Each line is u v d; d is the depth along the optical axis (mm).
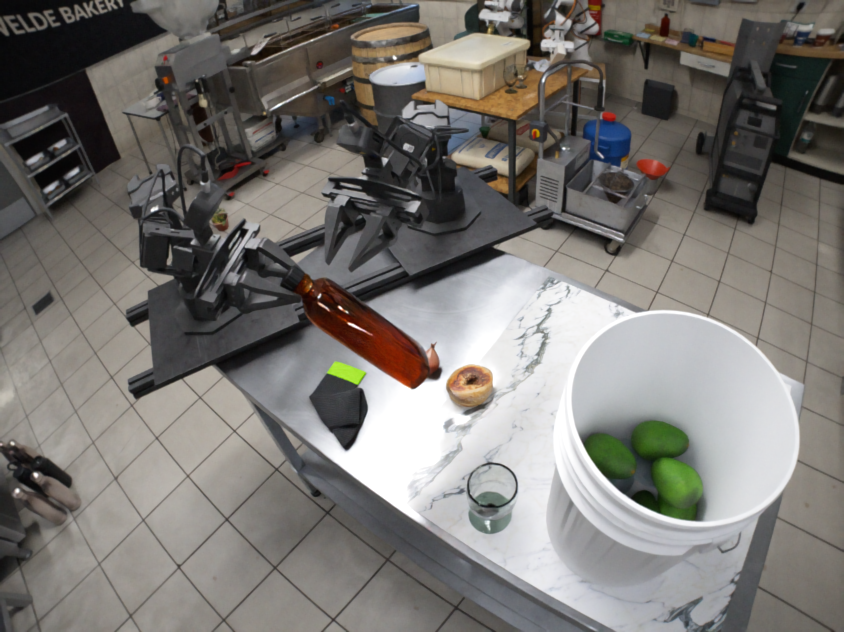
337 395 979
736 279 2334
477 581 1284
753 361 543
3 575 1549
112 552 1607
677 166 3188
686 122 3732
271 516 1726
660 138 3512
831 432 1627
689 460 728
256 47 3544
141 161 4373
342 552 1610
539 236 2729
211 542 1652
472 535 767
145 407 2146
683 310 2228
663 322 609
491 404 948
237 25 3568
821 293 2183
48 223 3822
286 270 609
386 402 978
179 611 1443
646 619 616
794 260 2390
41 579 1526
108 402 2184
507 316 1107
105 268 3056
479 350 1047
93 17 3628
